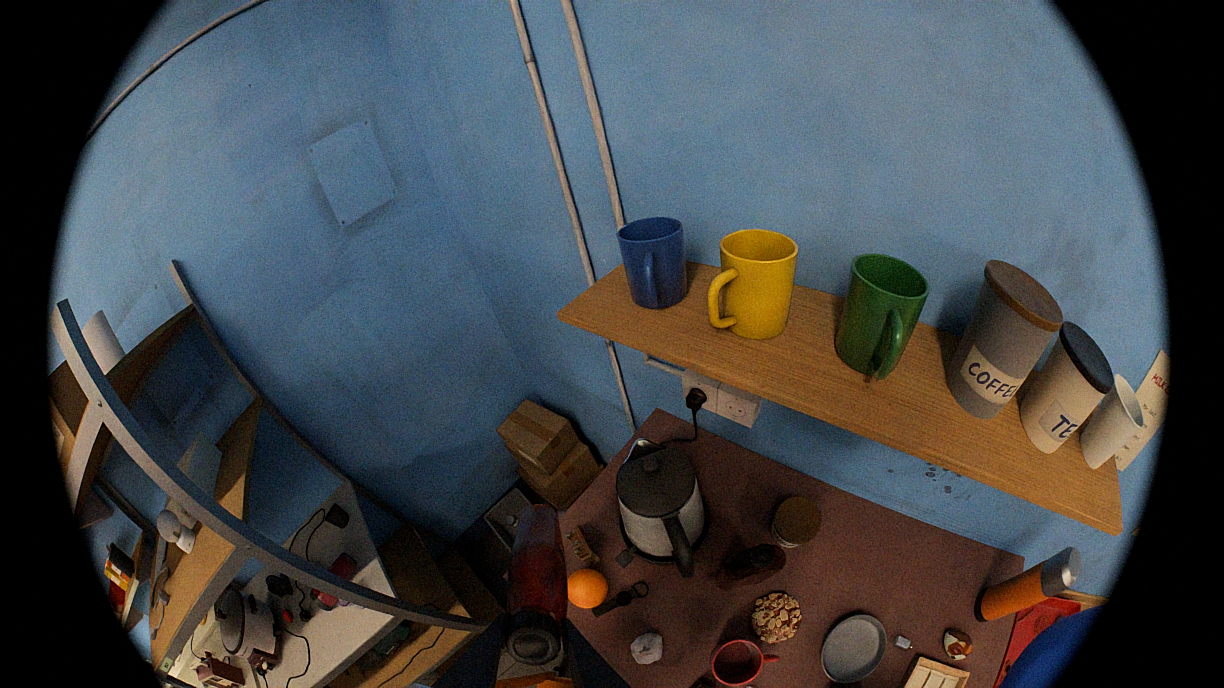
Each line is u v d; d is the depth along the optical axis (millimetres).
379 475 960
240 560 202
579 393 1110
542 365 1185
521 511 1548
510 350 1312
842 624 309
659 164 393
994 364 131
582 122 418
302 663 291
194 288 342
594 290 456
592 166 467
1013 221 120
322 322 709
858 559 393
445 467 1198
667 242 329
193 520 208
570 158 483
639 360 730
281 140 434
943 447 160
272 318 575
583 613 460
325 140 540
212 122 224
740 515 547
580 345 877
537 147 510
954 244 191
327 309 713
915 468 356
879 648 238
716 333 333
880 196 231
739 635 369
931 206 192
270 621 331
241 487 297
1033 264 115
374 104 602
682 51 263
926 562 315
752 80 243
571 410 1293
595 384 972
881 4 97
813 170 268
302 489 708
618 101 360
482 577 1273
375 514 961
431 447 1125
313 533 664
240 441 410
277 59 292
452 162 725
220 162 303
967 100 99
